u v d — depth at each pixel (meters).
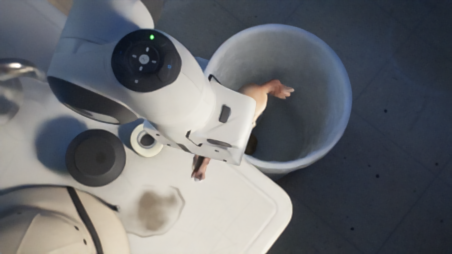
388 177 1.986
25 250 1.026
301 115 1.962
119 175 1.160
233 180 1.207
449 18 2.117
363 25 2.096
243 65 1.786
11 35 1.246
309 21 2.089
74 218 1.135
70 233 1.064
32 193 1.159
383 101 2.041
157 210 1.185
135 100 0.735
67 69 0.771
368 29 2.094
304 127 1.957
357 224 1.948
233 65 1.735
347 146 2.001
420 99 2.049
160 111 0.753
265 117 1.995
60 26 1.256
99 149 1.159
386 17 2.107
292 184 1.964
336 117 1.641
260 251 1.180
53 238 1.042
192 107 0.780
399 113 2.035
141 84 0.716
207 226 1.185
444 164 2.006
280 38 1.662
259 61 1.790
